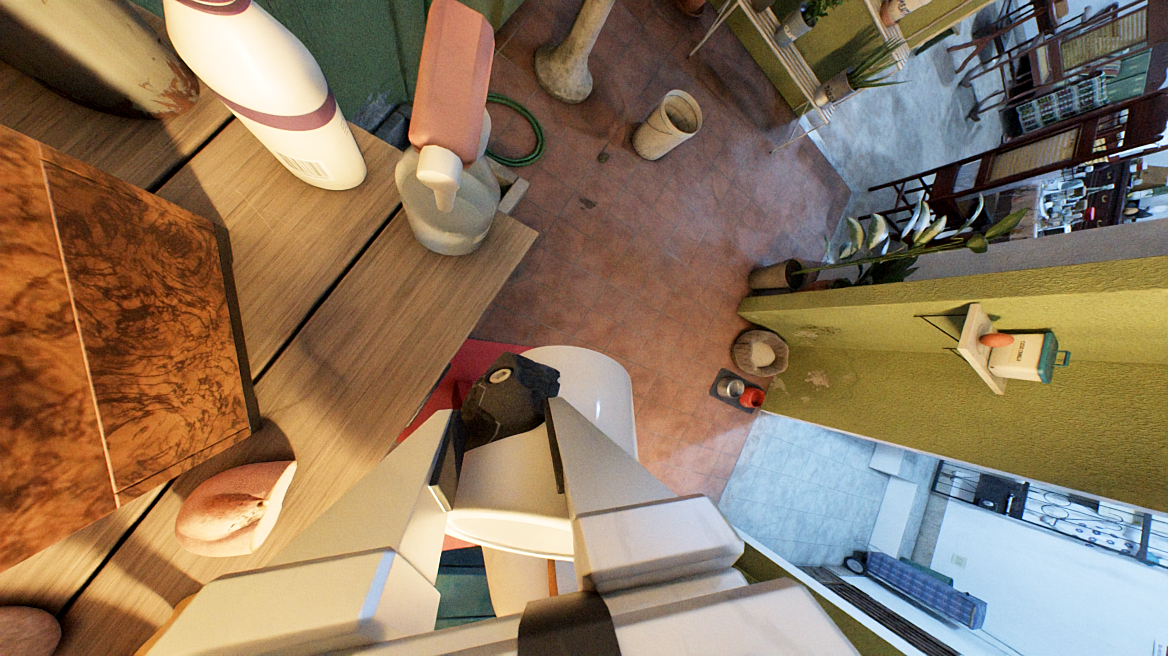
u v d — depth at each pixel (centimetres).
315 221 24.7
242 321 23.1
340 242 25.5
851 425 150.3
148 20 20.3
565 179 125.5
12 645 18.2
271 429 24.1
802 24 124.5
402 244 27.4
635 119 139.1
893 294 117.0
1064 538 224.0
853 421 150.6
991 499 251.8
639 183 142.0
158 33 20.5
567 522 7.6
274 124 16.7
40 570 19.5
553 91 118.4
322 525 5.5
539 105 119.0
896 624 182.6
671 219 151.7
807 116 197.8
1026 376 99.6
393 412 27.8
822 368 176.1
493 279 31.1
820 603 125.0
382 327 27.1
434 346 29.0
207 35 12.6
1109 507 213.4
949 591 210.3
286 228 23.9
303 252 24.4
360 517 5.6
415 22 71.3
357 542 5.1
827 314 140.5
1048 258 129.4
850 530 256.6
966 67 317.2
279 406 24.3
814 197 206.3
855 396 155.8
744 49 168.4
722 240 168.8
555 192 123.8
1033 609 218.3
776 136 184.8
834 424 156.1
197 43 12.9
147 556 21.5
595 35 102.5
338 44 57.1
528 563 25.2
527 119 117.2
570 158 126.0
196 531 19.6
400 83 80.6
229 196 22.4
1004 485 251.0
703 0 142.6
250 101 15.1
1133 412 95.7
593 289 134.1
